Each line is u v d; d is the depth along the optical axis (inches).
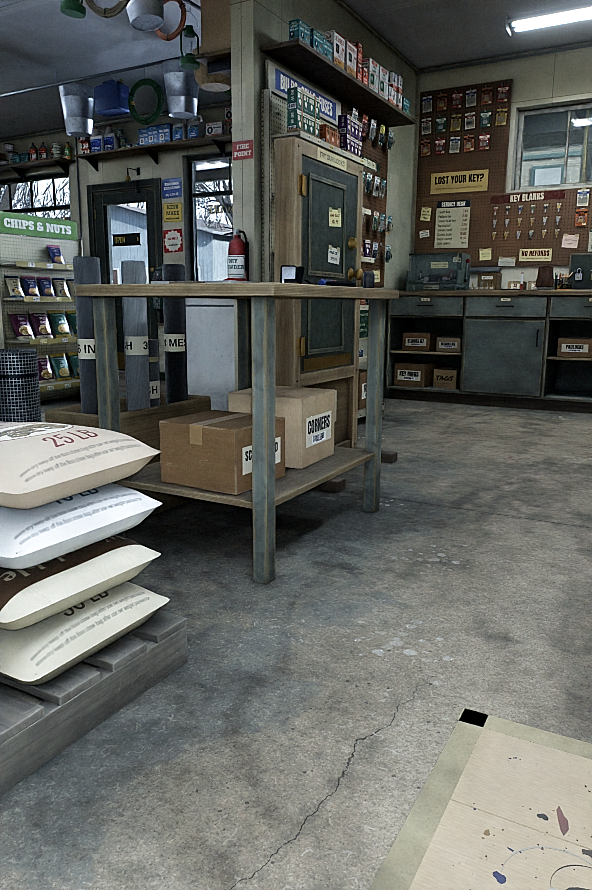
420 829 41.89
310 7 167.98
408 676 59.25
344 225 128.82
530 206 222.57
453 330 241.17
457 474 130.11
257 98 152.02
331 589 77.24
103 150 299.26
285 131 161.95
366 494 105.83
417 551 89.32
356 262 135.41
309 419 94.30
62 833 41.48
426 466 136.41
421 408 212.92
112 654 54.24
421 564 84.85
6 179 343.77
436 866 39.15
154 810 43.41
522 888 37.71
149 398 105.44
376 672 59.86
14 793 44.84
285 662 61.44
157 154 291.53
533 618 70.38
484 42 208.87
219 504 109.72
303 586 78.02
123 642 56.17
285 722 52.62
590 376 221.87
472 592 76.66
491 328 212.29
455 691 56.99
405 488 119.96
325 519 102.39
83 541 51.11
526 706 54.92
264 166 155.27
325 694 56.44
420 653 63.17
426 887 37.73
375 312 100.17
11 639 49.68
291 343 116.84
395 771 47.17
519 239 225.88
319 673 59.64
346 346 135.38
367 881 38.16
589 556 87.90
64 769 47.17
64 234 225.01
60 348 227.96
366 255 183.55
